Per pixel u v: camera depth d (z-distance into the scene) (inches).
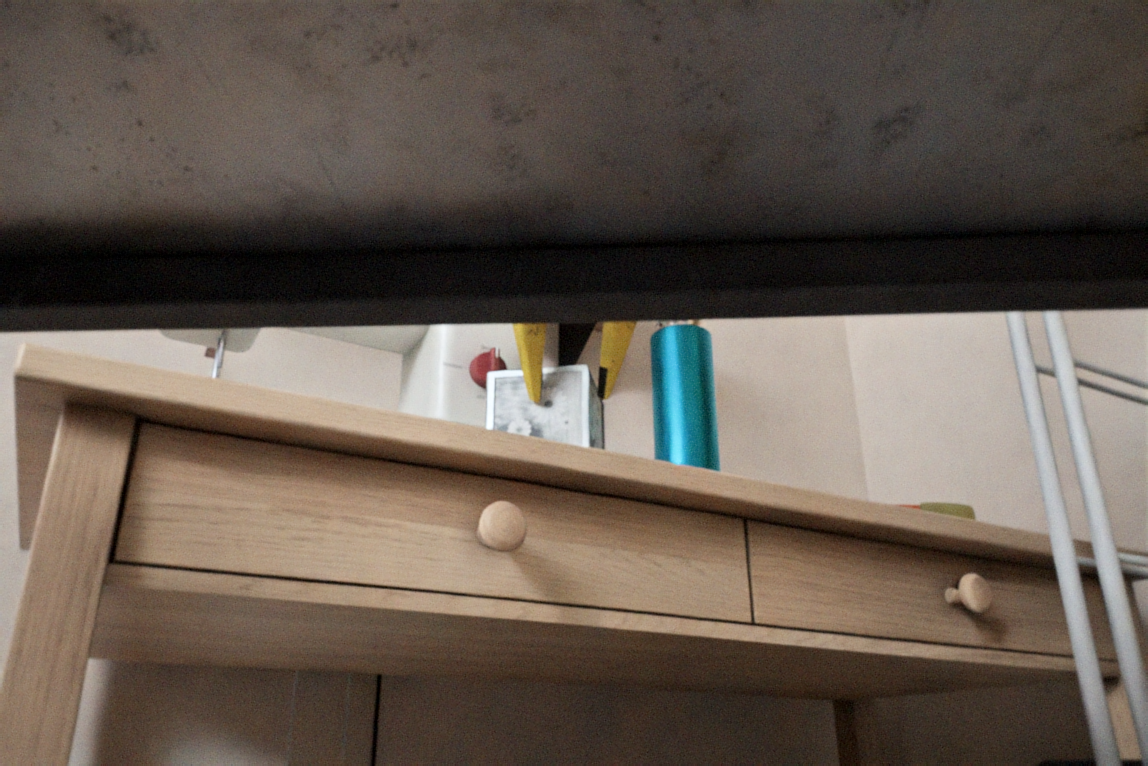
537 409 32.15
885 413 66.84
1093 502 29.11
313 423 25.21
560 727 49.26
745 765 54.01
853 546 35.71
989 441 58.72
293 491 25.89
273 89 13.49
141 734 39.87
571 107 13.80
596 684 46.80
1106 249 16.65
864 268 16.76
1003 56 12.83
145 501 23.96
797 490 33.14
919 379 64.67
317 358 49.73
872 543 36.26
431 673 42.14
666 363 41.03
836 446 66.97
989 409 59.17
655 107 13.80
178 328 18.15
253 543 24.90
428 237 17.12
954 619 37.01
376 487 27.11
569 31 12.42
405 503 27.38
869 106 13.79
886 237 17.10
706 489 31.12
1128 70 13.08
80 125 14.25
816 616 33.60
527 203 16.08
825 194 15.84
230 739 41.47
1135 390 51.02
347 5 12.02
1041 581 40.45
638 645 33.04
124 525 23.53
